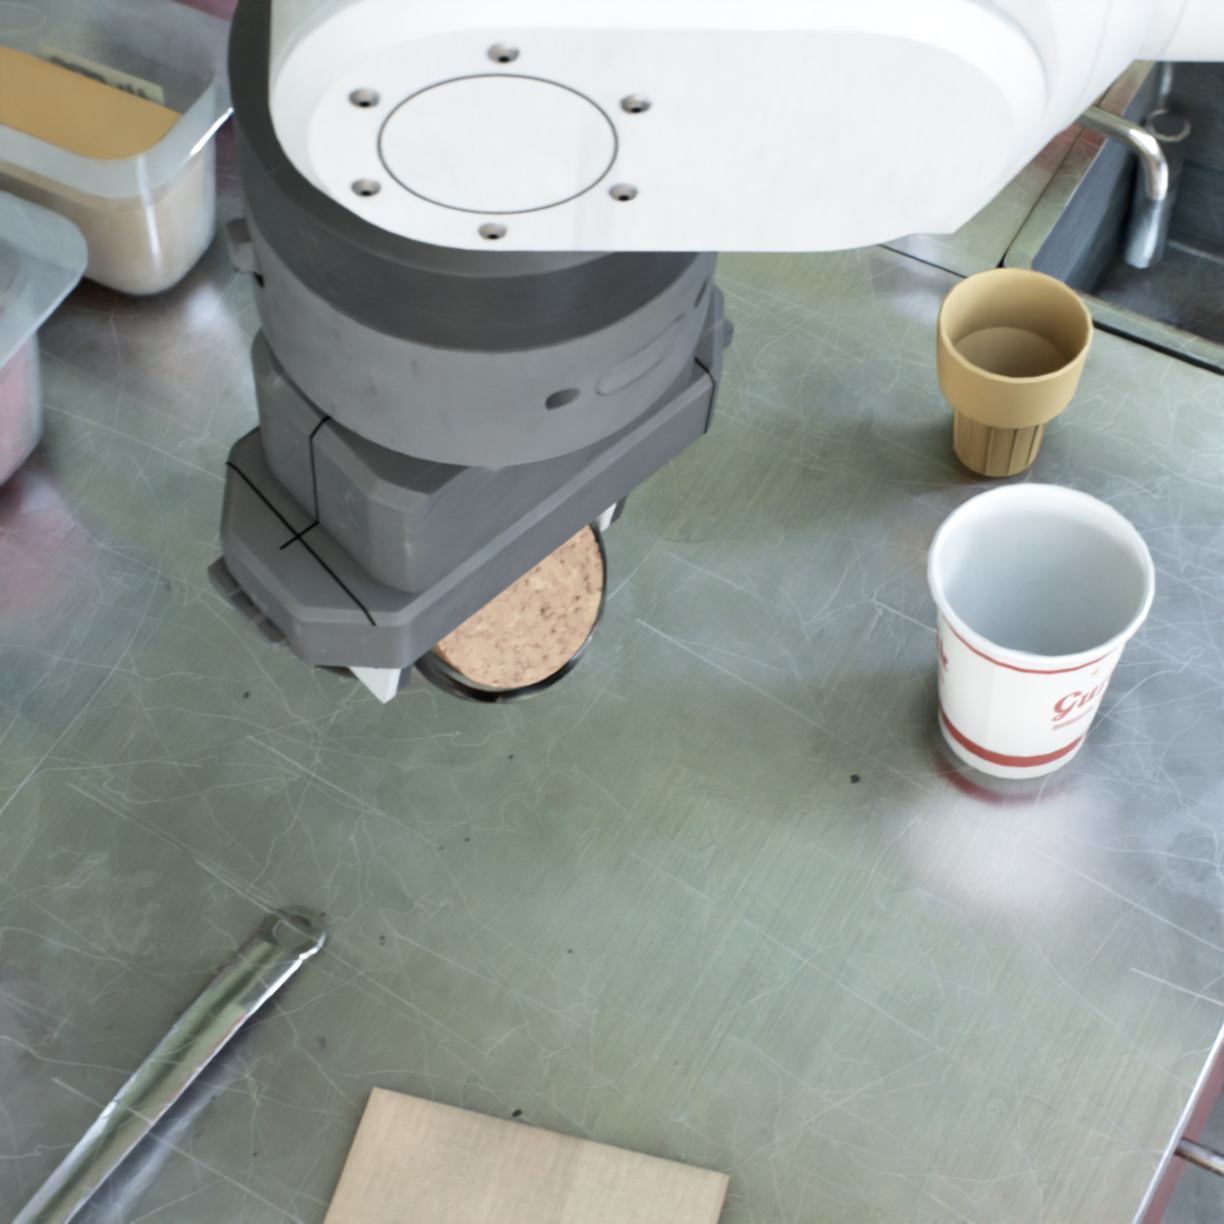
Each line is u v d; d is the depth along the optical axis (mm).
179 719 1006
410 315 448
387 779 991
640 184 389
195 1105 915
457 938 953
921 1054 928
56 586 1041
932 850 975
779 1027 933
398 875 968
